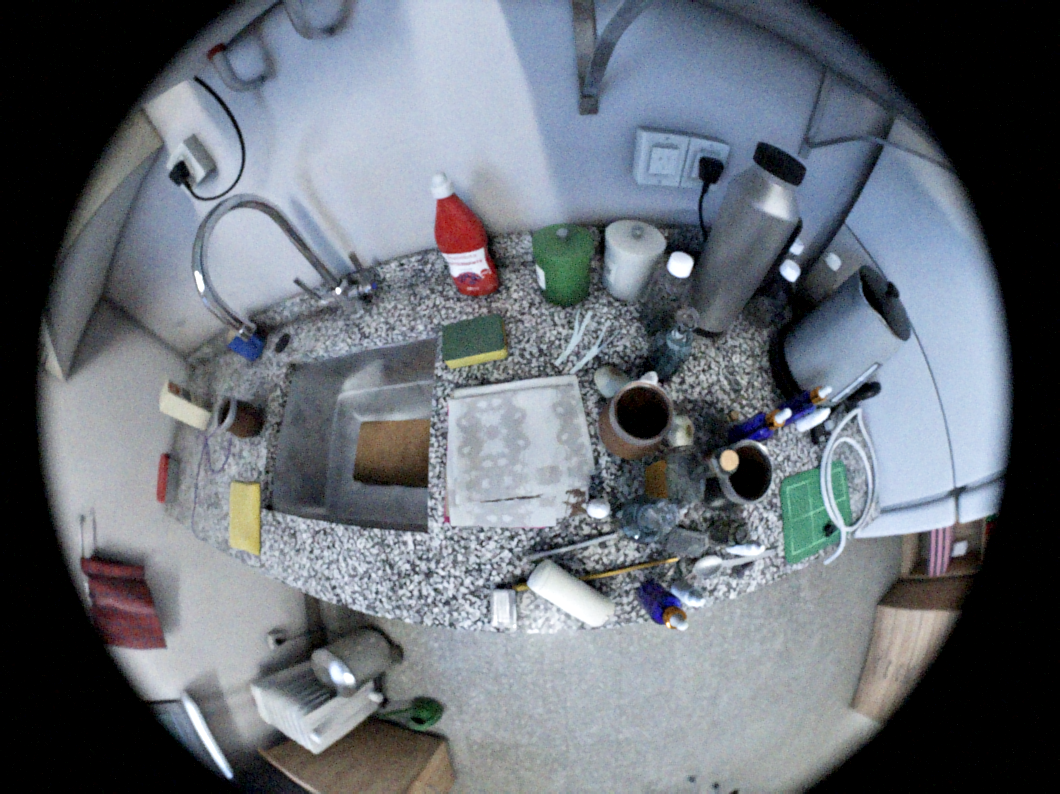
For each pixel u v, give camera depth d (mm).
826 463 281
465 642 957
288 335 532
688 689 705
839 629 551
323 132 221
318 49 101
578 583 266
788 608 748
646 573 285
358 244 429
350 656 708
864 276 160
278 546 346
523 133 286
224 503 390
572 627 271
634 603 272
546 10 116
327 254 432
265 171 234
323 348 494
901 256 140
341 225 382
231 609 536
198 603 391
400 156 295
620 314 427
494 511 333
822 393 233
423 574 317
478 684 860
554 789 489
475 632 974
